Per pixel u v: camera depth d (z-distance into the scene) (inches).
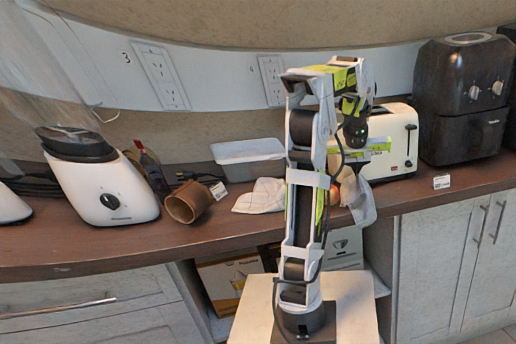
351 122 35.04
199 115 50.45
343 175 45.89
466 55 43.95
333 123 27.46
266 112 53.01
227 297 51.11
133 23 45.13
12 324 38.71
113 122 48.39
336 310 34.79
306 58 49.38
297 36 49.82
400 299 58.23
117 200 37.81
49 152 36.58
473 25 58.04
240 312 34.59
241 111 51.83
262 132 54.28
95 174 37.05
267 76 48.53
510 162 53.59
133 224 40.37
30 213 39.42
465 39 46.75
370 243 59.99
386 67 53.74
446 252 56.20
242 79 48.07
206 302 55.52
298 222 29.87
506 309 73.03
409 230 50.09
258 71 48.22
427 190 47.33
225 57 46.49
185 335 46.29
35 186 43.38
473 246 57.40
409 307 60.40
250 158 46.40
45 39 42.89
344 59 31.63
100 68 44.27
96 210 38.23
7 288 36.67
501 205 52.77
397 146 46.26
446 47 45.13
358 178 41.15
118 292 40.06
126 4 44.54
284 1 47.92
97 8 44.29
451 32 57.15
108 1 44.25
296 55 48.82
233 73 47.46
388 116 44.00
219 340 50.39
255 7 47.25
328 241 55.03
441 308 64.66
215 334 50.64
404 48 53.40
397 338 64.48
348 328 33.05
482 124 47.68
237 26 47.42
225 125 52.08
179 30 46.15
